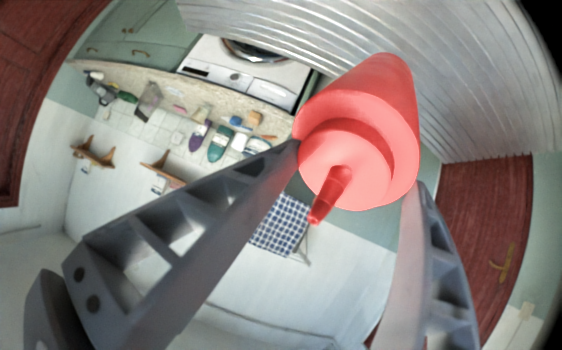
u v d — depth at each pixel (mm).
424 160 1251
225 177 57
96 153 1258
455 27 106
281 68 745
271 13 344
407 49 252
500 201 434
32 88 493
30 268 591
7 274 352
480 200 604
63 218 1228
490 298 308
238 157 1302
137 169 1282
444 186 975
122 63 694
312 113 62
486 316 276
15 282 385
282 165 61
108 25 675
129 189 1283
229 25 442
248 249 1329
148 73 662
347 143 50
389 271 1232
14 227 586
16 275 428
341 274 1366
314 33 366
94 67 675
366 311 1233
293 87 749
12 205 551
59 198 1125
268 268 1340
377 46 306
